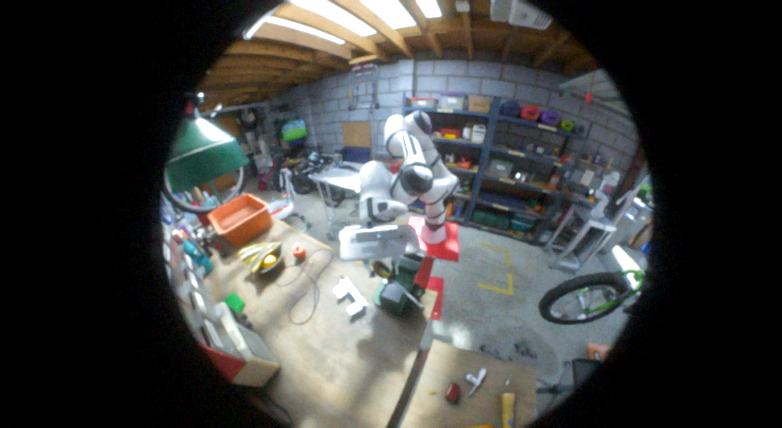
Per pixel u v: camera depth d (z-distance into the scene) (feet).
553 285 4.571
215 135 0.480
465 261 5.757
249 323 1.056
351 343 1.268
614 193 4.478
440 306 4.237
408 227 1.234
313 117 9.217
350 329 1.385
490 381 0.913
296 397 0.766
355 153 8.878
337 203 8.478
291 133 8.845
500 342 3.265
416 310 1.609
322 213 8.158
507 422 0.558
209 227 2.386
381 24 3.015
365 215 1.194
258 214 2.302
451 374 1.001
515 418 0.608
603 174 4.463
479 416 0.686
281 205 6.424
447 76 5.411
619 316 2.837
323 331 1.327
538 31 2.055
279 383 0.821
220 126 9.010
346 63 6.222
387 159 8.903
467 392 0.863
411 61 5.281
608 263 5.034
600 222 3.584
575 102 3.467
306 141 10.270
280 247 2.018
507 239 6.834
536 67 3.888
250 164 12.593
